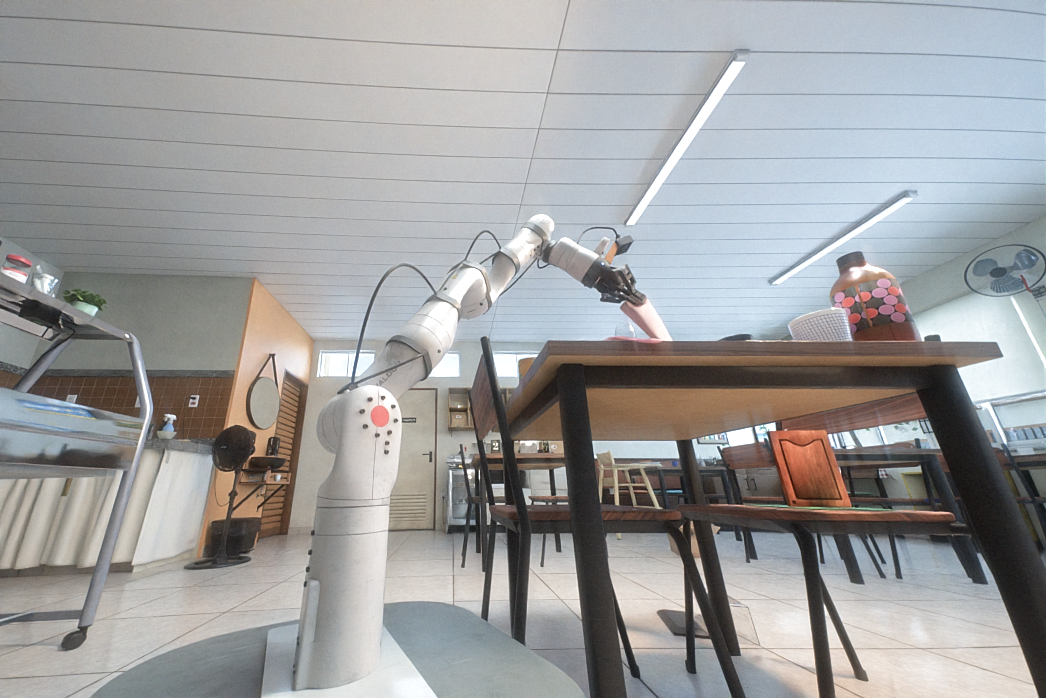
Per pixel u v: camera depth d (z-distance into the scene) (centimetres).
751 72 206.9
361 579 39.1
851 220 320.4
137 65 200.8
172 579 226.9
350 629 37.4
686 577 107.6
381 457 44.1
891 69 208.4
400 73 202.4
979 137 249.5
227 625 142.4
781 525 75.3
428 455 494.9
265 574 229.9
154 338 360.8
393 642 45.5
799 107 226.3
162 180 270.0
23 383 153.2
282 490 466.4
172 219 306.5
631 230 321.9
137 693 38.2
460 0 174.5
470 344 548.5
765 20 185.3
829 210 308.2
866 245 353.4
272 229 316.0
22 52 195.8
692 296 433.3
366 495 41.5
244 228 315.3
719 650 63.6
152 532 263.4
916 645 121.6
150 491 268.5
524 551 65.4
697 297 435.9
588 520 54.3
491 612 147.8
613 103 219.2
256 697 36.4
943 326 381.4
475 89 210.1
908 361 64.1
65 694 97.4
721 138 243.0
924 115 234.1
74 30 186.8
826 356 61.1
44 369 157.2
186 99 216.5
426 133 233.9
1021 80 214.9
